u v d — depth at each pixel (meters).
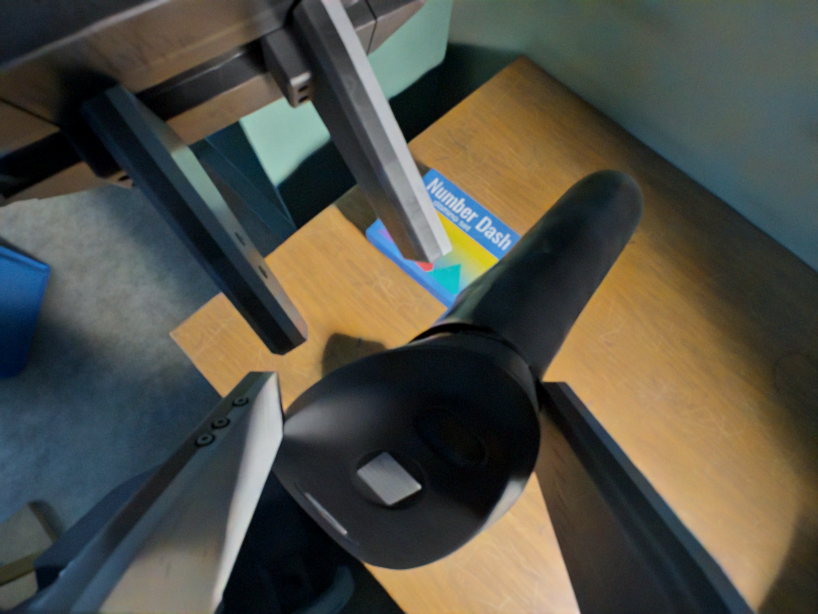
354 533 0.100
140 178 0.065
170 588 0.052
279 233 1.122
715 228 0.505
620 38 0.475
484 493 0.068
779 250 0.500
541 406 0.079
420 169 0.508
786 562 0.385
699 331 0.458
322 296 0.446
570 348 0.443
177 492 0.054
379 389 0.070
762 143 0.443
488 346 0.070
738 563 0.382
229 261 0.074
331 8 0.069
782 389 0.441
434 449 0.069
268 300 0.079
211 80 0.085
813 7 0.343
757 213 0.500
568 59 0.543
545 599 0.364
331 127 0.093
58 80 0.056
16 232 1.246
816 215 0.453
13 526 0.976
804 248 0.488
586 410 0.080
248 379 0.087
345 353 0.426
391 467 0.077
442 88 0.778
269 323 0.080
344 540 0.109
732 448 0.417
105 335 1.159
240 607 0.829
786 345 0.459
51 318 1.166
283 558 0.843
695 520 0.393
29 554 0.960
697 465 0.410
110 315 1.179
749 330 0.462
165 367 1.140
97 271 1.220
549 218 0.112
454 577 0.365
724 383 0.440
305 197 0.633
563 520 0.072
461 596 0.361
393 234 0.099
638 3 0.437
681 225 0.503
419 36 0.552
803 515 0.400
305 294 0.445
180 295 1.211
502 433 0.061
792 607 0.373
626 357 0.443
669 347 0.450
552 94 0.562
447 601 0.359
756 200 0.490
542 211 0.498
